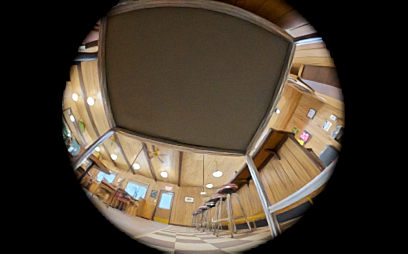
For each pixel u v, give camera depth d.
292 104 2.583
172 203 4.112
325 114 1.475
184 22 0.354
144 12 0.299
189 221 3.358
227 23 0.355
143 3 0.247
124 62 0.436
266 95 0.542
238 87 0.527
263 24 0.313
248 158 0.701
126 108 0.591
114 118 0.635
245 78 0.499
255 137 0.690
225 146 0.750
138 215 2.569
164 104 0.580
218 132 0.681
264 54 0.422
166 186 5.027
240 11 0.295
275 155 1.135
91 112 2.779
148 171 4.673
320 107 1.658
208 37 0.398
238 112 0.604
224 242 0.383
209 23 0.359
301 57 0.557
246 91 0.536
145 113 0.611
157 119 0.633
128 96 0.547
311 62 0.514
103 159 4.699
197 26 0.368
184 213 3.735
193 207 4.175
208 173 4.431
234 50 0.427
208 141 0.722
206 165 4.050
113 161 4.513
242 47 0.416
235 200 1.736
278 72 0.464
